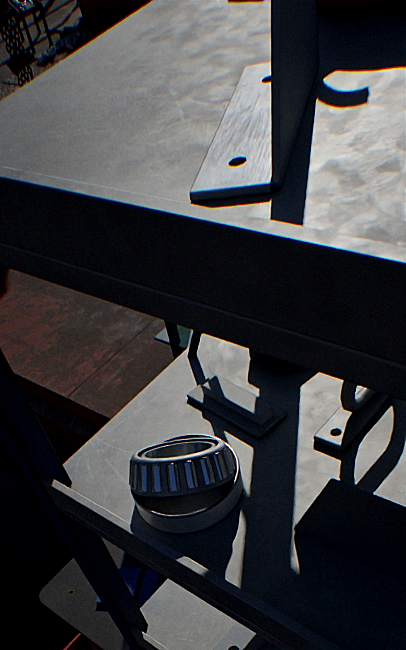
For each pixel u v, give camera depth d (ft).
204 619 3.364
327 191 1.030
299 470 2.185
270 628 1.811
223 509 2.105
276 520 2.089
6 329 10.806
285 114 1.038
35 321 10.733
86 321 10.376
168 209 0.849
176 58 1.523
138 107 1.409
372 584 1.875
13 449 2.163
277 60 0.961
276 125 1.009
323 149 1.110
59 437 9.962
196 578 1.922
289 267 0.774
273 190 1.072
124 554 5.746
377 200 0.982
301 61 1.121
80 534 2.600
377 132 1.100
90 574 2.856
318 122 1.171
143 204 0.873
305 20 1.117
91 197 0.925
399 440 2.156
